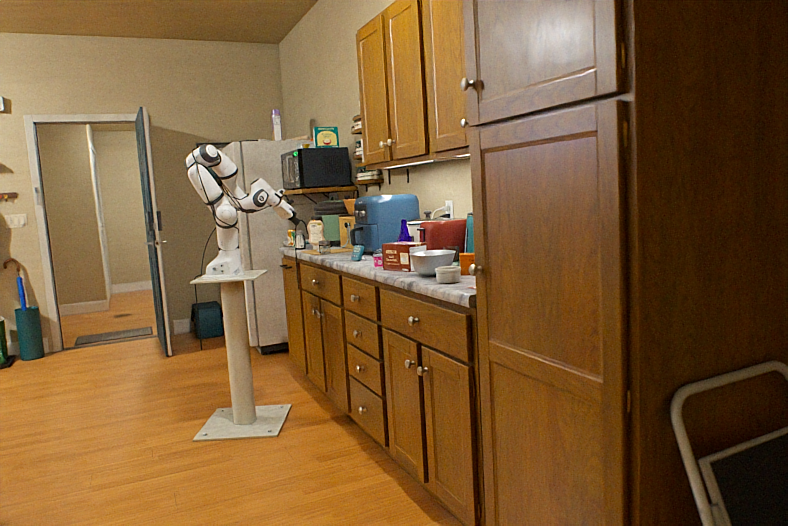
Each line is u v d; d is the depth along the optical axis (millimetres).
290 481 2536
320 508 2300
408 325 2150
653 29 1135
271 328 4623
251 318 4550
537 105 1364
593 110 1204
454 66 2256
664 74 1156
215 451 2890
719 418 1313
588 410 1320
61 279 6925
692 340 1252
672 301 1216
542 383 1463
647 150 1152
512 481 1634
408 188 3457
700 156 1218
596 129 1202
